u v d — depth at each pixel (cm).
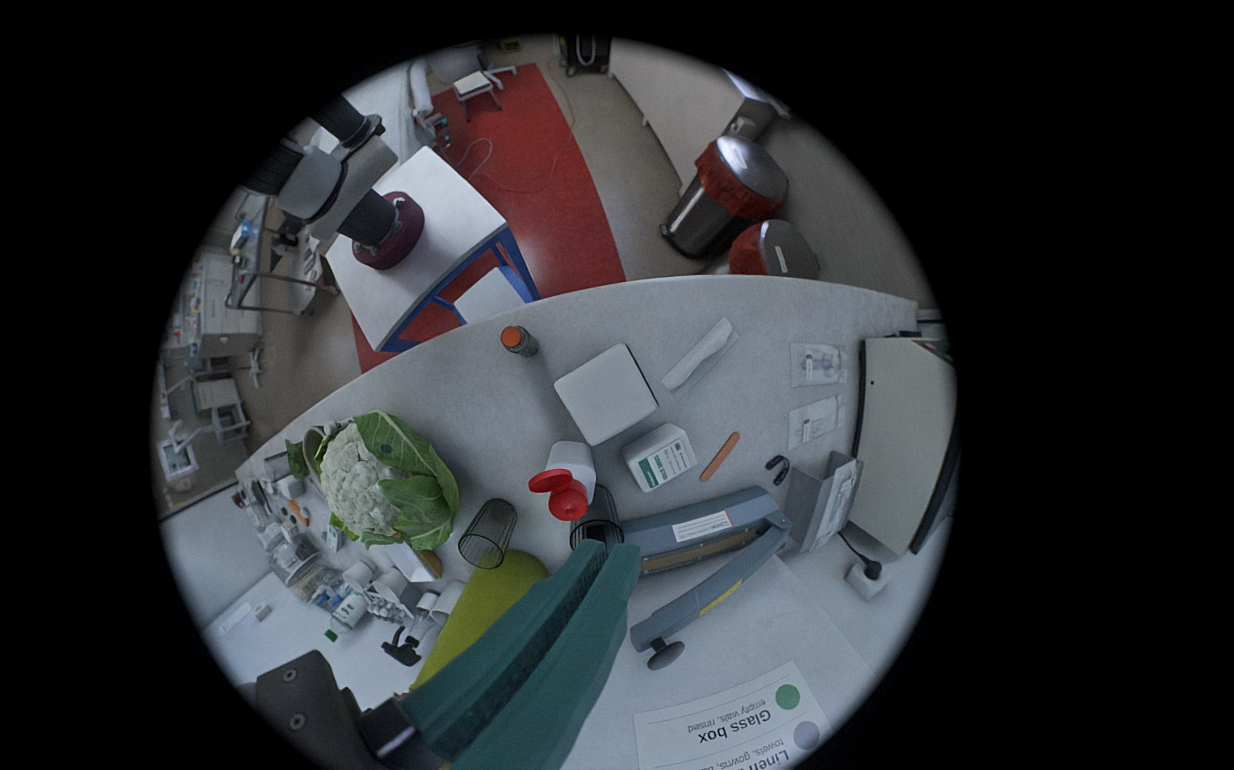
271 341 131.4
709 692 12.5
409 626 42.3
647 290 25.1
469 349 29.3
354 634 37.2
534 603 6.3
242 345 112.9
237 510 50.4
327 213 14.0
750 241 46.3
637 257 101.5
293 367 138.0
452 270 33.8
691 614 18.4
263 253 97.1
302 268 90.1
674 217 79.5
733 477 31.3
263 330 127.9
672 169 77.1
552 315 27.2
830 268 37.1
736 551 29.4
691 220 70.4
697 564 30.5
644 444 27.6
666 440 25.4
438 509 27.6
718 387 27.7
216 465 128.3
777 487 31.1
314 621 38.1
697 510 30.8
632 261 102.6
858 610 14.0
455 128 71.1
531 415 31.3
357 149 10.1
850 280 31.2
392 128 29.7
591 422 22.6
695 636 19.7
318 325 124.7
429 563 38.0
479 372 30.1
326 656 27.9
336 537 41.3
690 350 26.7
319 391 142.3
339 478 19.0
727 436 29.6
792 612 15.6
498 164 85.2
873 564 15.7
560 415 31.0
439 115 59.0
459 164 84.6
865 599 14.2
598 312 26.6
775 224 38.6
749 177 33.5
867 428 21.6
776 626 15.4
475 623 23.1
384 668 29.4
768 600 19.1
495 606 26.1
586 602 6.1
